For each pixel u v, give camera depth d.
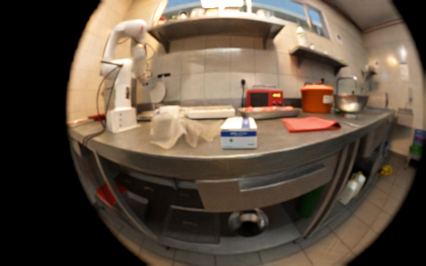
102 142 0.105
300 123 0.358
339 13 1.026
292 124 0.344
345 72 1.079
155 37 0.582
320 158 0.252
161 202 0.528
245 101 0.841
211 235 0.360
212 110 0.525
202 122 0.440
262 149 0.194
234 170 0.174
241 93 0.860
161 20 0.497
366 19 0.778
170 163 0.152
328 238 0.282
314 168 0.239
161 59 0.705
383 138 0.478
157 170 0.147
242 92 0.861
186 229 0.357
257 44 0.844
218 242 0.319
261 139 0.246
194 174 0.162
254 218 0.530
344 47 1.058
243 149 0.196
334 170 0.289
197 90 0.797
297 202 0.735
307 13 0.921
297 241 0.340
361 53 1.186
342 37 1.044
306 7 0.912
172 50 0.717
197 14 0.570
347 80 1.097
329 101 0.618
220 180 0.208
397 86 0.629
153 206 0.448
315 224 0.353
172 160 0.153
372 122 0.278
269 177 0.227
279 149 0.189
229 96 0.846
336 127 0.268
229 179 0.213
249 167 0.178
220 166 0.169
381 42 0.745
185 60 0.752
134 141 0.174
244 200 0.223
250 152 0.183
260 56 0.858
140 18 0.554
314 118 0.397
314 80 0.976
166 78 0.735
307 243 0.321
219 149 0.194
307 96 0.687
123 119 0.230
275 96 0.755
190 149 0.185
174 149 0.177
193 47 0.752
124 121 0.234
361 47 1.188
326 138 0.214
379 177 0.541
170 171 0.153
